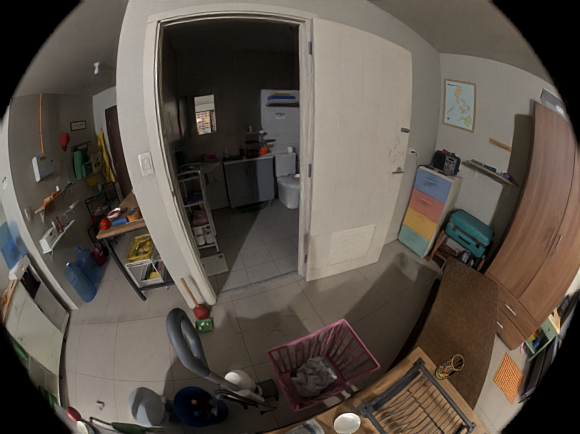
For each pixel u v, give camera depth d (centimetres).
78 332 76.4
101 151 186.9
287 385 85.8
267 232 231.4
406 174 160.8
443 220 155.8
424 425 16.7
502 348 52.8
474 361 41.5
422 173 155.0
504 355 45.0
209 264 178.9
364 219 141.6
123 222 100.7
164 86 112.2
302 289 156.1
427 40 84.3
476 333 55.2
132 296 134.7
